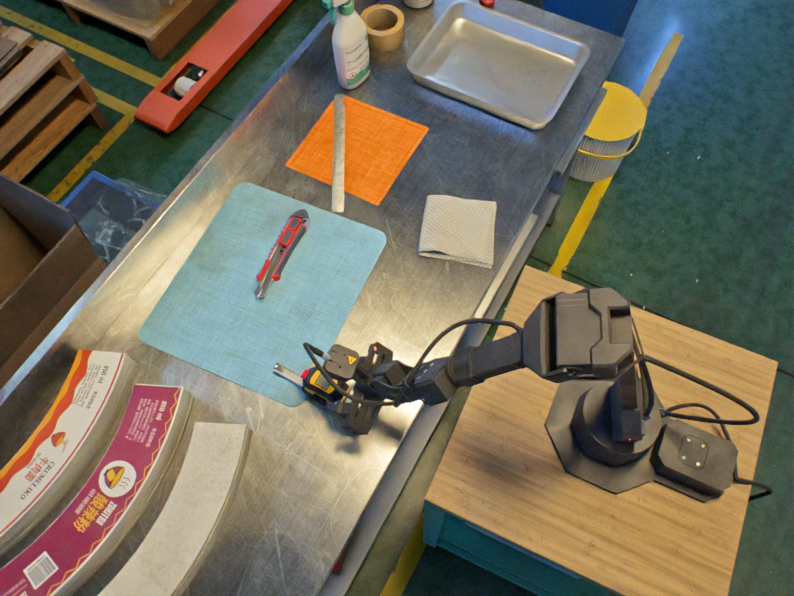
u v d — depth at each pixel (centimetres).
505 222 132.0
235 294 125.2
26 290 144.5
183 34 268.8
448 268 127.3
